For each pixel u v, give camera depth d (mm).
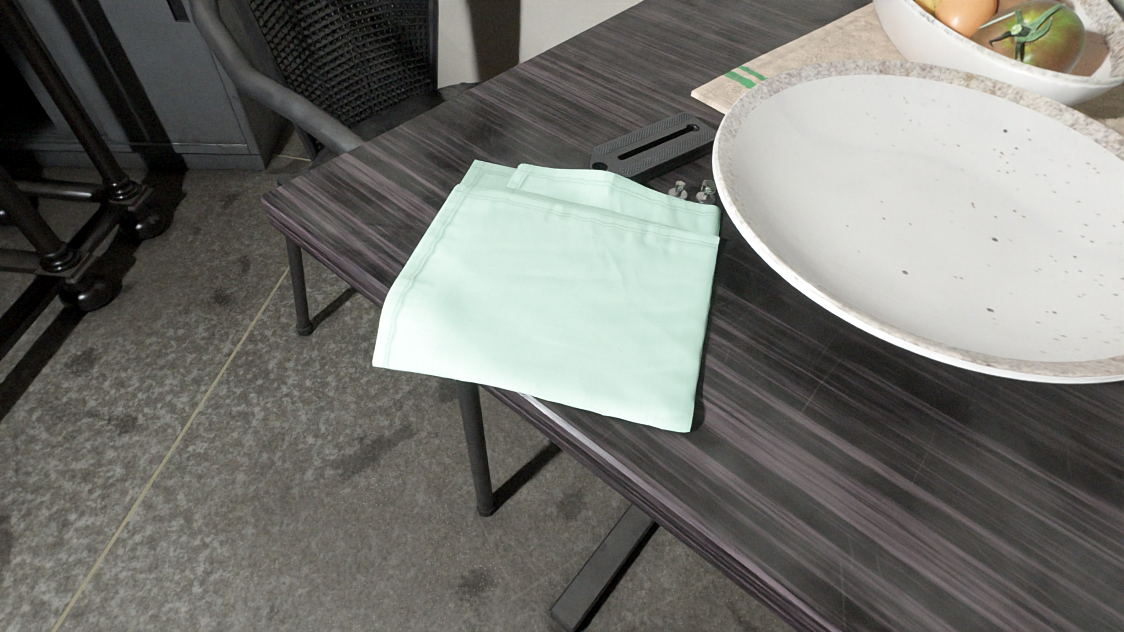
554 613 855
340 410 1082
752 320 323
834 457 273
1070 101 416
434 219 356
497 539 952
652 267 339
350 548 929
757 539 246
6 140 1380
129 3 1183
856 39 547
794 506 256
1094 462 280
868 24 569
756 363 305
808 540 247
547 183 385
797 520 252
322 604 876
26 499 947
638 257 343
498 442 1061
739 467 266
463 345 295
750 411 286
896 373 306
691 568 942
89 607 856
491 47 1317
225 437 1035
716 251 352
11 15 978
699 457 268
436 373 294
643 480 259
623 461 264
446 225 353
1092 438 289
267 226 1378
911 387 301
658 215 372
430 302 311
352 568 910
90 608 855
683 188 381
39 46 1024
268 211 367
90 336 1152
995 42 439
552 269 332
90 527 926
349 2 865
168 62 1273
